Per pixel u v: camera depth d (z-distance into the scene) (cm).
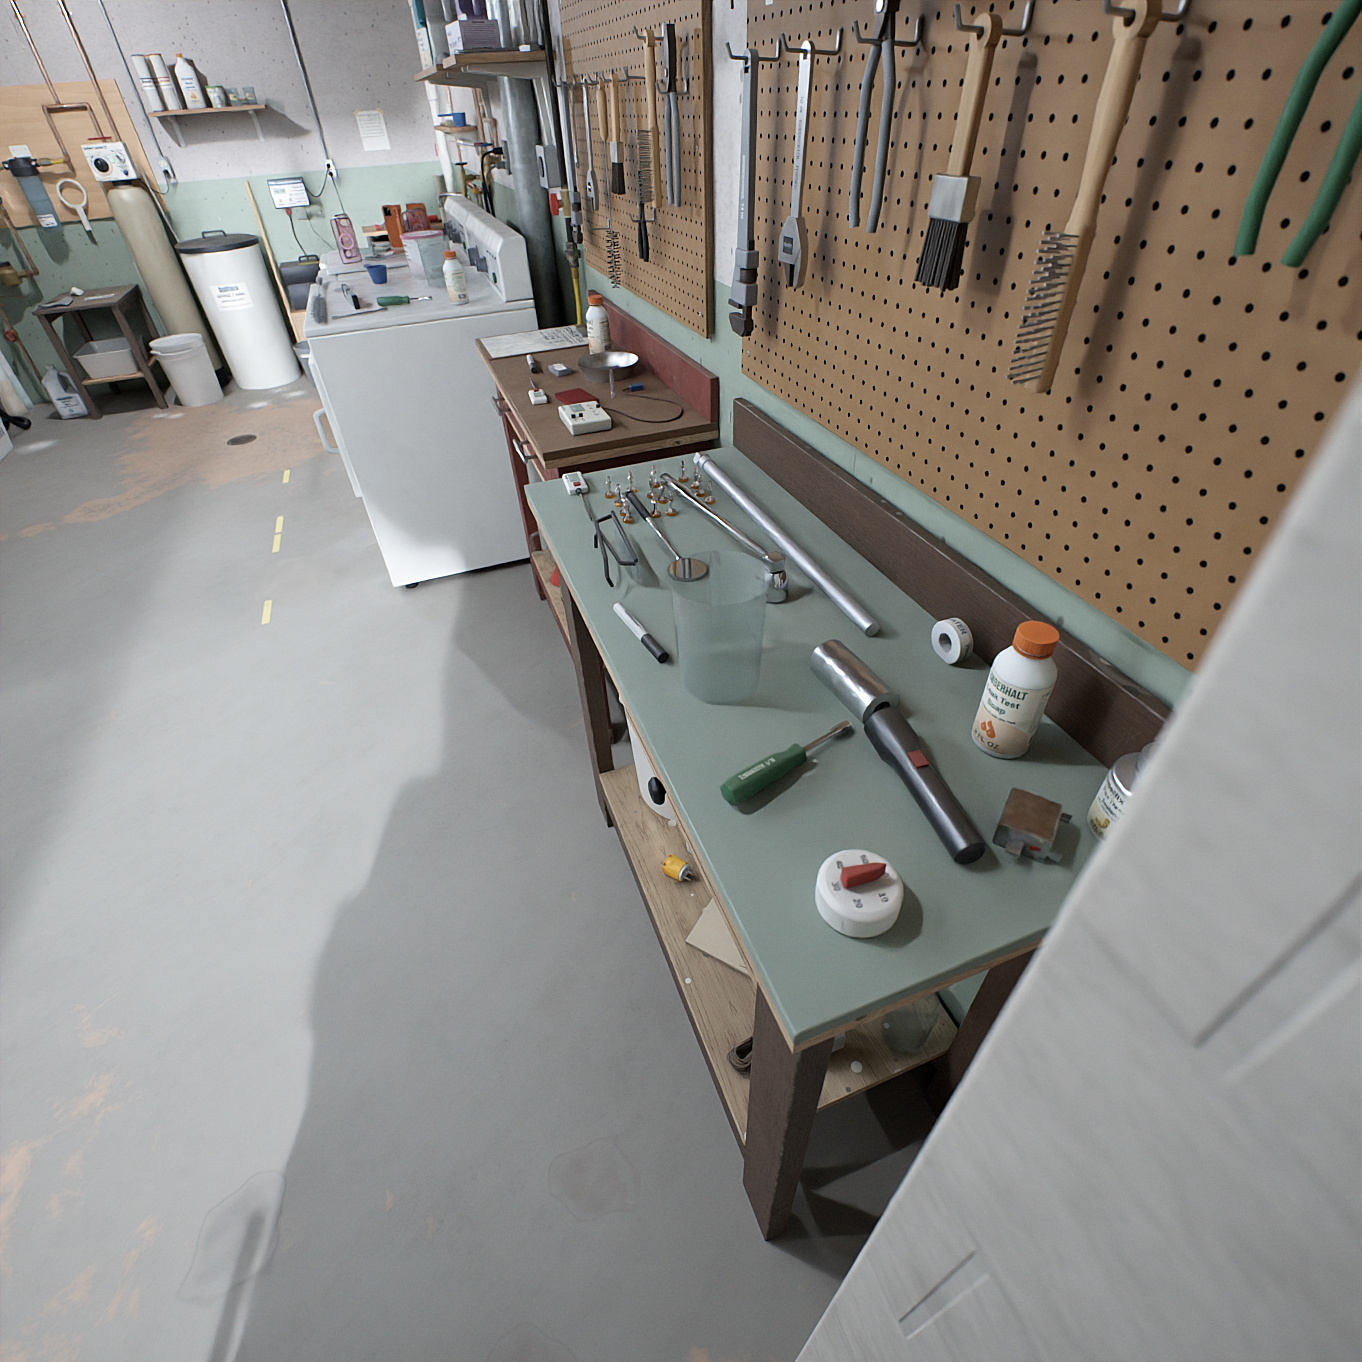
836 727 74.0
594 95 159.5
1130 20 46.3
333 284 250.8
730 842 64.9
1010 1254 26.9
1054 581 73.7
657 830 148.3
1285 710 12.3
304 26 400.2
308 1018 140.4
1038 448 68.4
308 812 181.7
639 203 141.6
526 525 234.0
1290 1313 15.2
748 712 78.2
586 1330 102.9
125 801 186.8
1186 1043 16.2
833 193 87.8
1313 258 43.8
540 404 158.8
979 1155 27.2
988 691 68.9
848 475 103.1
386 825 177.5
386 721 207.4
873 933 56.5
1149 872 16.0
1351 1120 12.9
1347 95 40.1
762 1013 72.0
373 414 220.7
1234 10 44.1
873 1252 43.7
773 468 122.3
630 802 154.4
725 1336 101.8
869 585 96.9
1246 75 44.5
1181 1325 18.7
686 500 114.4
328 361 207.7
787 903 59.9
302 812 181.8
